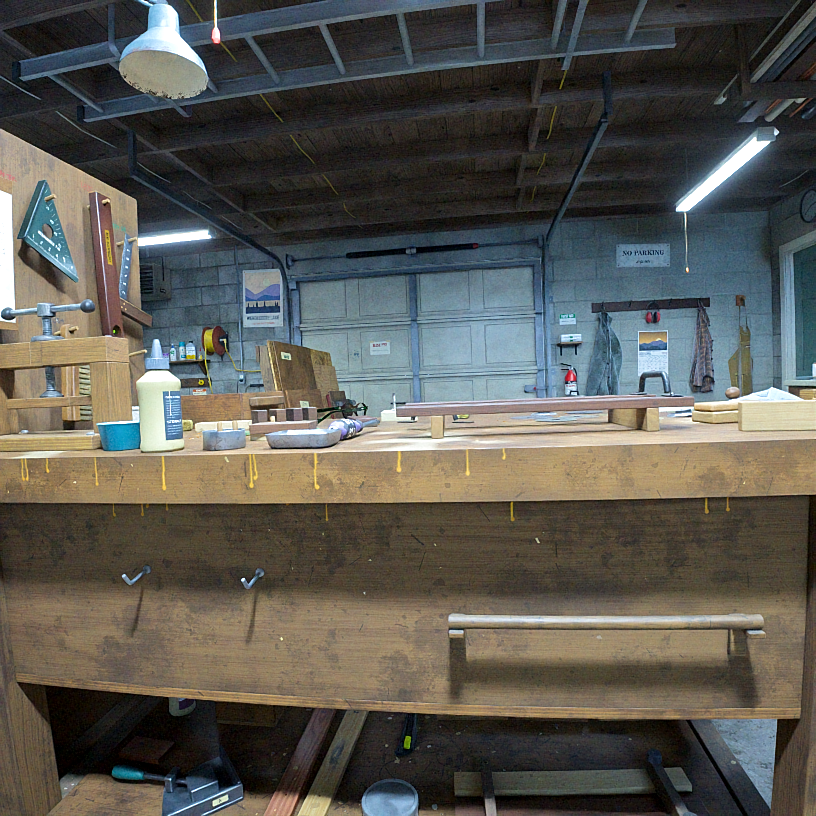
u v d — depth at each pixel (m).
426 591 0.766
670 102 3.036
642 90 2.718
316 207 4.693
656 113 3.170
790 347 4.410
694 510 0.706
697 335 4.628
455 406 0.792
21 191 1.087
